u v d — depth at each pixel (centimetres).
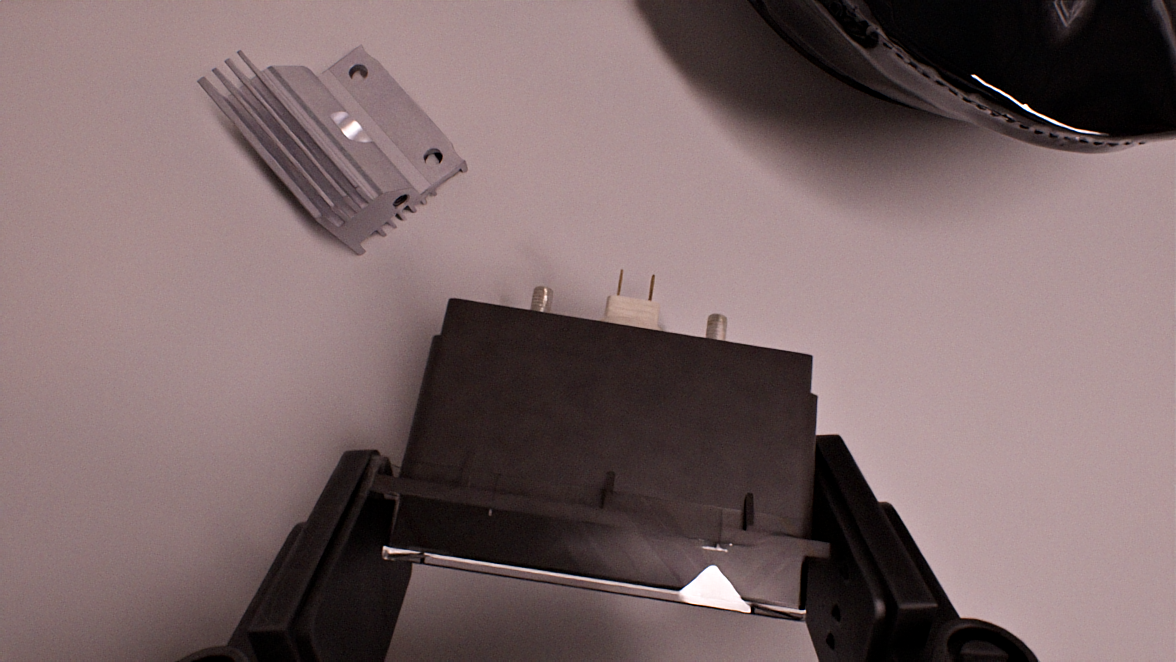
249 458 15.1
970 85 11.2
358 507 10.4
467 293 15.9
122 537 14.8
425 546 9.7
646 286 16.1
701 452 10.4
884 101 17.1
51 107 16.2
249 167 16.2
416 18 17.0
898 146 16.9
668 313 16.0
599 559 9.8
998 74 11.1
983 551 15.5
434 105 16.6
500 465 10.1
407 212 16.2
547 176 16.4
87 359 15.3
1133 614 15.4
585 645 14.8
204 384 15.4
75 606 14.5
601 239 16.3
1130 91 11.2
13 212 15.8
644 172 16.6
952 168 16.9
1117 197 17.0
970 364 16.1
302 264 15.9
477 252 16.1
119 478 15.0
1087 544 15.6
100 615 14.5
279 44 16.7
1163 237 16.8
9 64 16.3
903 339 16.2
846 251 16.5
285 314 15.7
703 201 16.5
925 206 16.7
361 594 10.3
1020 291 16.5
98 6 16.7
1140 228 16.9
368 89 16.0
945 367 16.1
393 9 17.0
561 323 11.0
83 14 16.6
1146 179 17.1
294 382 15.4
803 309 16.2
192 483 15.0
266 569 14.8
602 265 16.2
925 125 17.1
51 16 16.6
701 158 16.7
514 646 14.7
